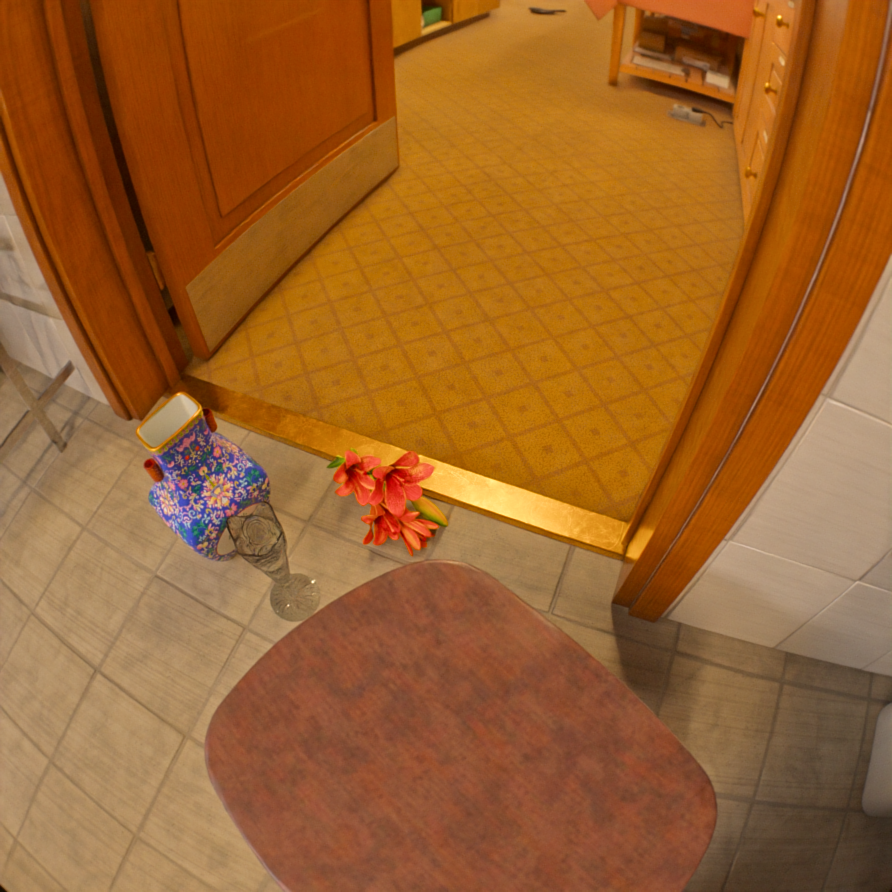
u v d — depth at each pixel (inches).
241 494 30.57
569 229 57.55
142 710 28.17
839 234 11.83
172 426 28.28
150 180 32.16
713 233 58.68
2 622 30.52
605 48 117.96
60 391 44.59
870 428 16.25
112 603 32.50
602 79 96.58
